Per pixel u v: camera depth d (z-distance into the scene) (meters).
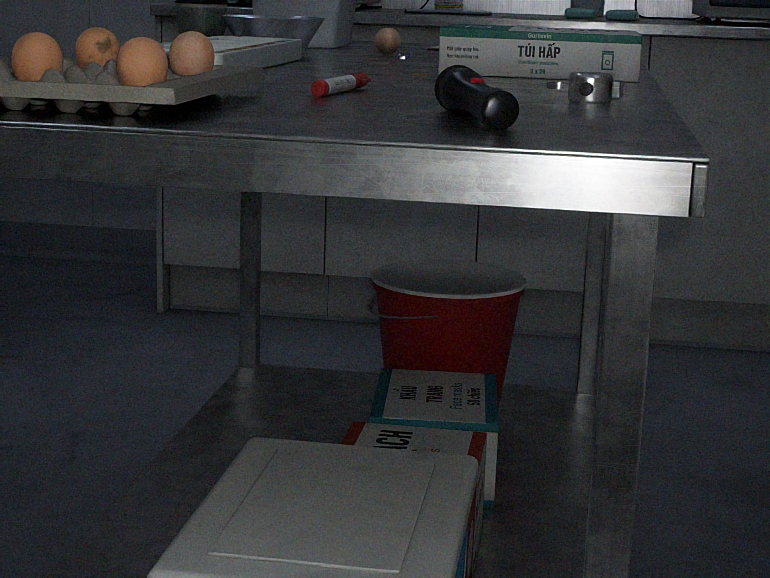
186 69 1.238
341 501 1.316
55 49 1.119
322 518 1.273
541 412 2.473
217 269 3.888
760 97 3.473
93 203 4.519
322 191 0.985
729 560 2.323
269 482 1.359
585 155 0.949
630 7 4.032
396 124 1.082
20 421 2.910
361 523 1.265
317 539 1.225
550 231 3.641
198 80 1.125
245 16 2.105
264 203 3.752
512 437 2.331
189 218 3.797
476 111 1.086
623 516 1.018
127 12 4.349
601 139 1.026
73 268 4.419
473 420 1.991
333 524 1.260
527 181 0.959
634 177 0.946
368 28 3.594
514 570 1.802
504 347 2.367
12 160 1.018
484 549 1.865
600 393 0.999
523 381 3.331
